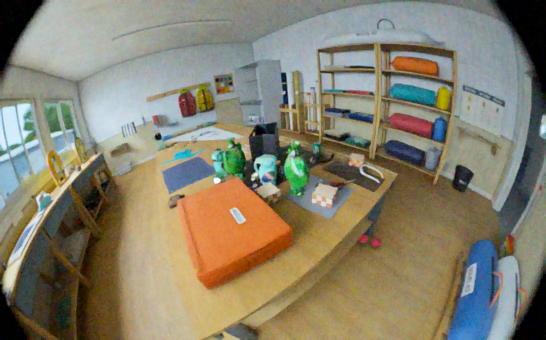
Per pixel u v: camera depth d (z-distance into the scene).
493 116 0.788
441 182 1.770
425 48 1.158
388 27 1.567
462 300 0.385
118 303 0.842
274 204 0.941
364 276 1.026
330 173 1.161
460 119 1.337
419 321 0.577
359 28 1.975
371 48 1.945
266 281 0.556
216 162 1.206
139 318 0.783
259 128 1.427
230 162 1.061
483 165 1.173
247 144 1.904
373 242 1.208
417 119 1.753
